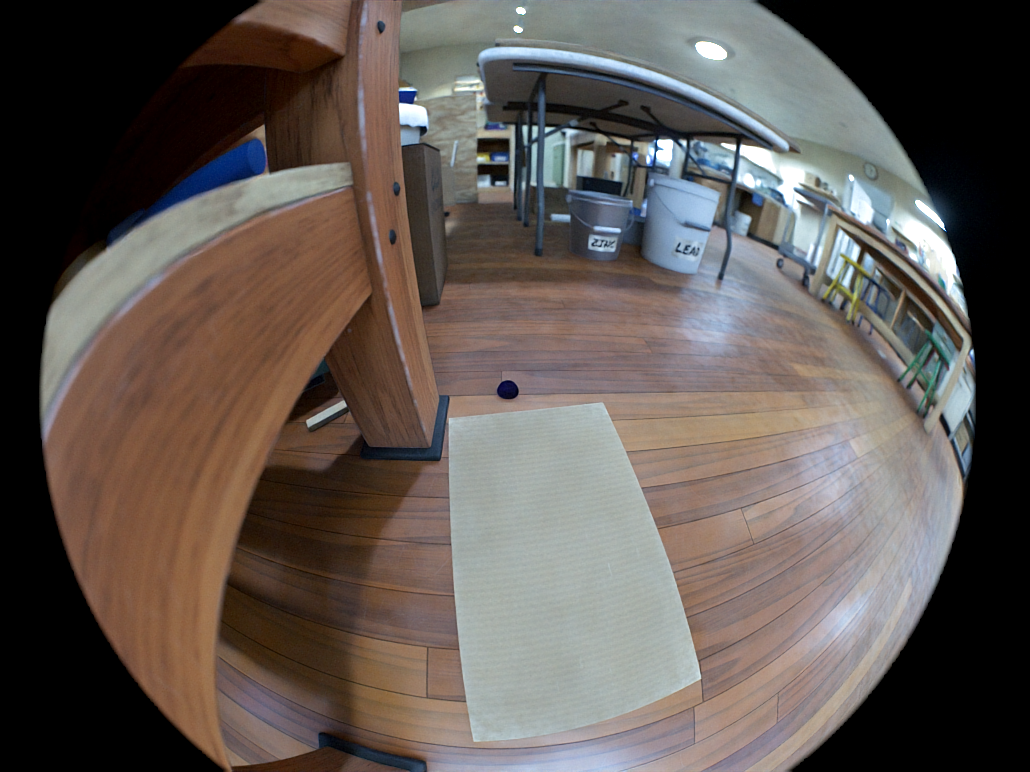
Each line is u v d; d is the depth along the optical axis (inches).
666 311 26.58
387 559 10.37
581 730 5.21
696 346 22.07
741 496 11.90
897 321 39.40
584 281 30.88
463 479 13.22
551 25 46.81
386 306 8.60
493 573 10.09
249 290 3.13
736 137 22.04
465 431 15.33
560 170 156.19
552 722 5.53
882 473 9.84
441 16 36.80
